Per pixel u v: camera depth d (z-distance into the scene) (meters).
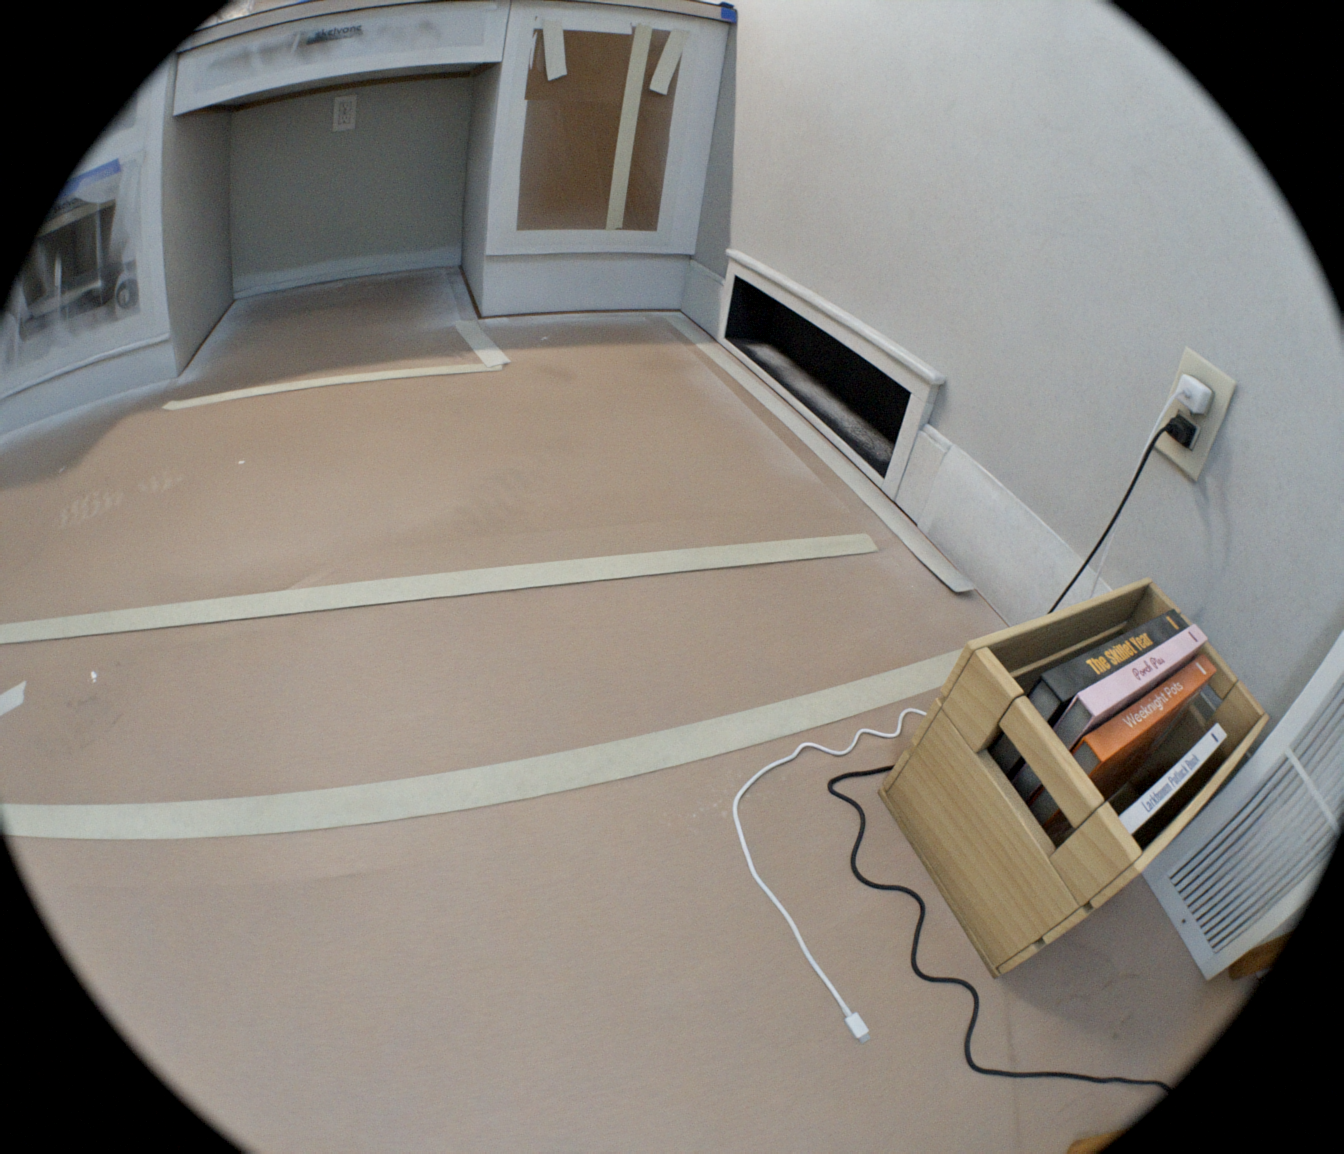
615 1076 0.337
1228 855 0.382
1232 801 0.389
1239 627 0.448
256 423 0.913
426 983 0.368
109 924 0.305
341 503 0.773
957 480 0.809
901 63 0.692
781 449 1.012
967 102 0.618
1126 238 0.488
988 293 0.703
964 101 0.622
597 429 0.987
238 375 1.053
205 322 1.221
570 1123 0.303
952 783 0.453
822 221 0.977
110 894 0.326
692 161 1.264
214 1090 0.240
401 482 0.823
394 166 1.435
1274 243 0.314
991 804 0.413
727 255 1.290
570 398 1.061
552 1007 0.373
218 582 0.631
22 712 0.414
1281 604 0.396
